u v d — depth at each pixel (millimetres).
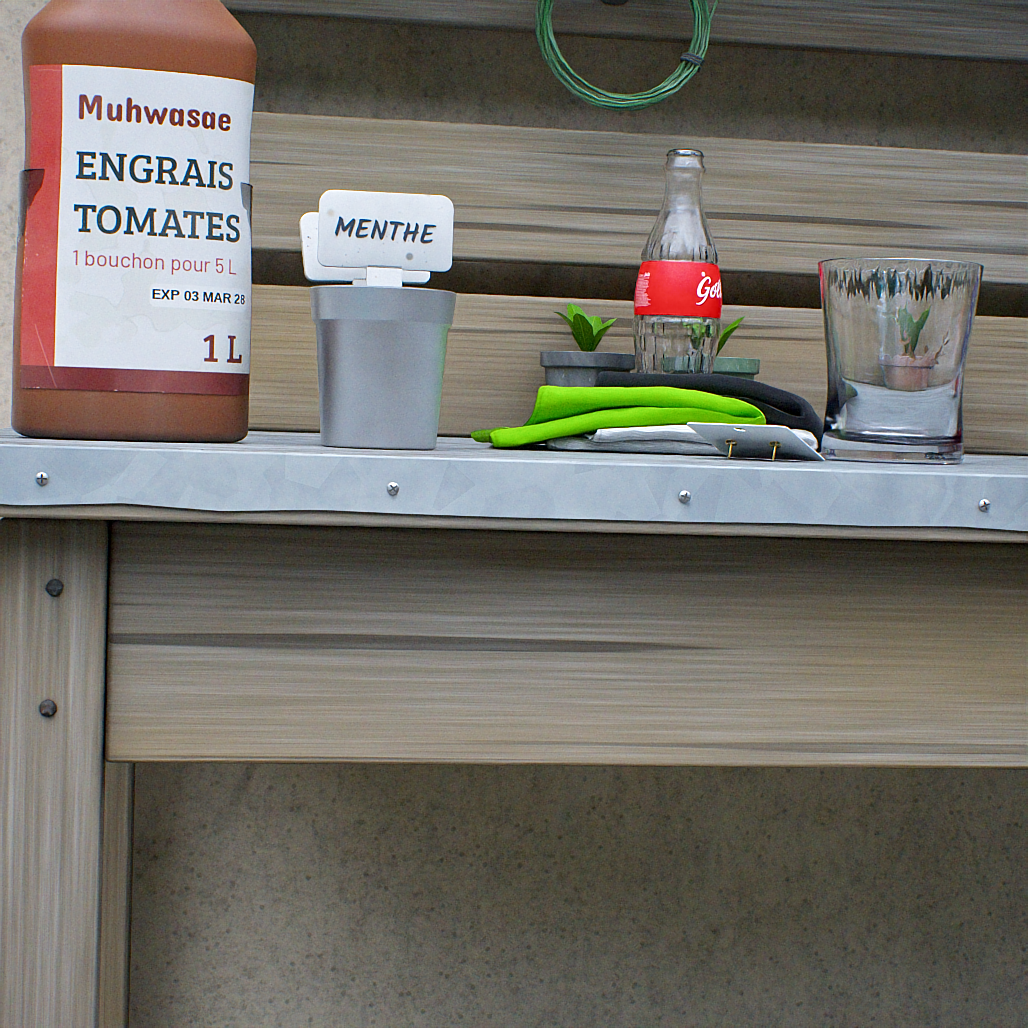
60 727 840
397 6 1285
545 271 1395
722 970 1442
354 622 866
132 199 875
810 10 1325
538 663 879
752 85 1409
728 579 890
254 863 1388
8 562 833
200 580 855
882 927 1458
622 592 883
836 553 897
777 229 1330
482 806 1409
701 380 1007
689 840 1433
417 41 1373
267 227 1280
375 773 1397
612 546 881
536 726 881
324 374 897
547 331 1311
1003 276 1355
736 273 1338
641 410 991
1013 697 913
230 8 1269
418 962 1409
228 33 889
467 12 1291
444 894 1409
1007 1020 1477
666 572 886
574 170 1307
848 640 900
